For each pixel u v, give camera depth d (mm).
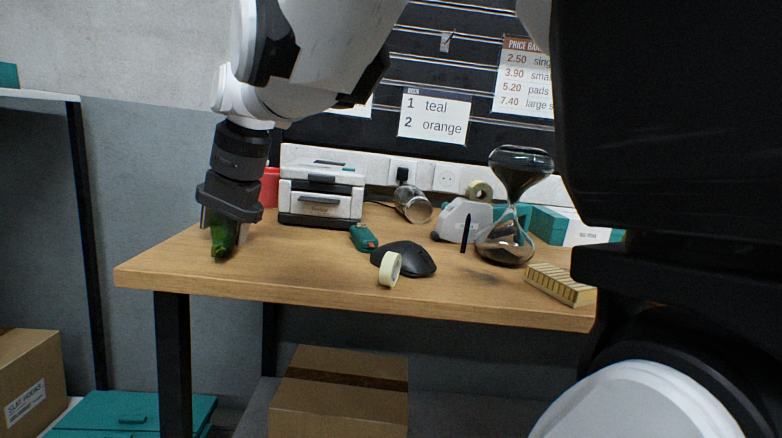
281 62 287
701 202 197
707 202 195
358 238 730
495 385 1421
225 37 1087
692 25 181
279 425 928
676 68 189
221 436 1308
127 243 1248
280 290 551
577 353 1389
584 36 226
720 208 191
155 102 1132
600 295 308
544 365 1401
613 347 265
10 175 1184
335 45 267
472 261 748
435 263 713
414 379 1408
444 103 1101
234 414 1406
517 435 1179
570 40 234
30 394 1111
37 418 1147
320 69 286
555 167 1157
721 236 199
